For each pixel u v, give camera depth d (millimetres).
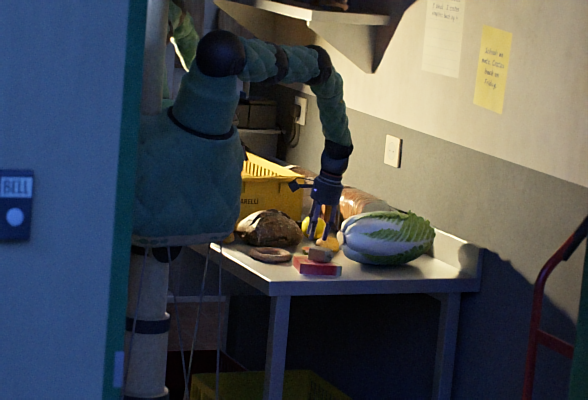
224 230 4008
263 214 4688
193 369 5756
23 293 2749
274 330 4329
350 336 5247
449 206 4707
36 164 2718
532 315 3984
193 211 3927
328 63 4164
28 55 2679
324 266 4379
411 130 4906
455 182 4679
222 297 7804
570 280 4174
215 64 3835
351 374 5239
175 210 3884
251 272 4365
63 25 2695
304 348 5545
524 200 4364
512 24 4421
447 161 4719
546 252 4270
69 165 2743
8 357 2758
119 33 2739
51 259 2759
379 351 5074
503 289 4452
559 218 4219
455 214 4677
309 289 4316
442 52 4746
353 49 5076
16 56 2670
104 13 2721
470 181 4606
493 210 4499
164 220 3875
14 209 2688
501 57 4466
